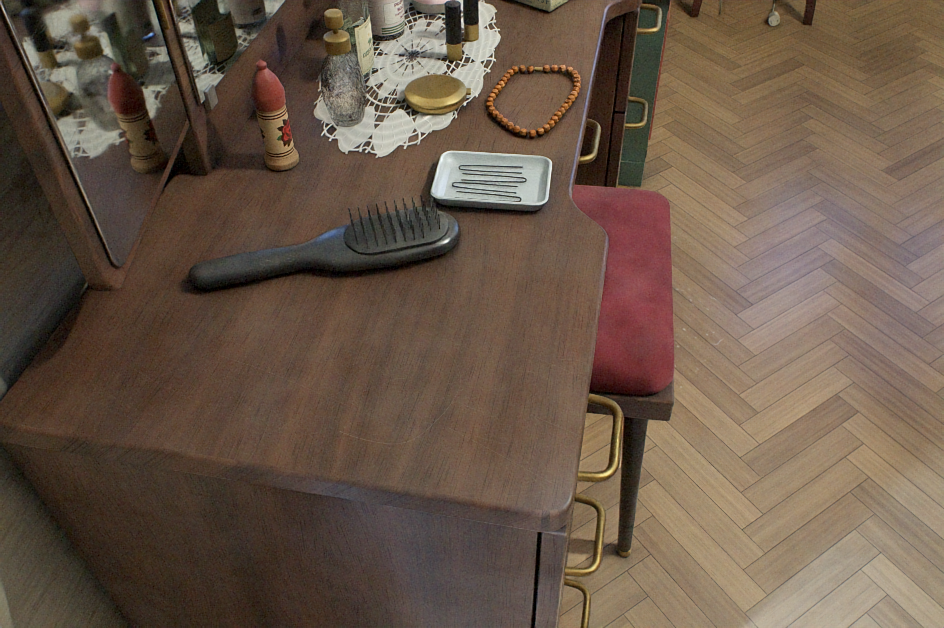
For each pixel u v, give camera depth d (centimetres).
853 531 133.3
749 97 226.2
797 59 240.4
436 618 69.8
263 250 71.1
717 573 128.5
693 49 245.5
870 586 126.7
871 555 130.3
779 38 249.4
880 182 198.3
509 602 65.1
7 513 67.7
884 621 122.8
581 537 133.2
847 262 178.5
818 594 125.9
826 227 186.9
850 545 131.5
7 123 62.2
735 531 133.5
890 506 136.4
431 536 60.2
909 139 210.8
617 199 120.2
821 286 173.4
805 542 132.0
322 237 72.2
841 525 134.0
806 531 133.4
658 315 104.4
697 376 156.6
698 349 161.4
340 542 63.6
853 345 161.6
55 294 70.1
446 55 98.1
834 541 132.1
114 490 64.9
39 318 68.5
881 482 139.6
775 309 168.8
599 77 119.7
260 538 65.8
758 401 152.2
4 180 62.6
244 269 69.5
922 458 142.9
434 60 97.3
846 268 177.2
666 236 116.6
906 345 161.4
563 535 57.0
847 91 227.6
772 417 149.5
